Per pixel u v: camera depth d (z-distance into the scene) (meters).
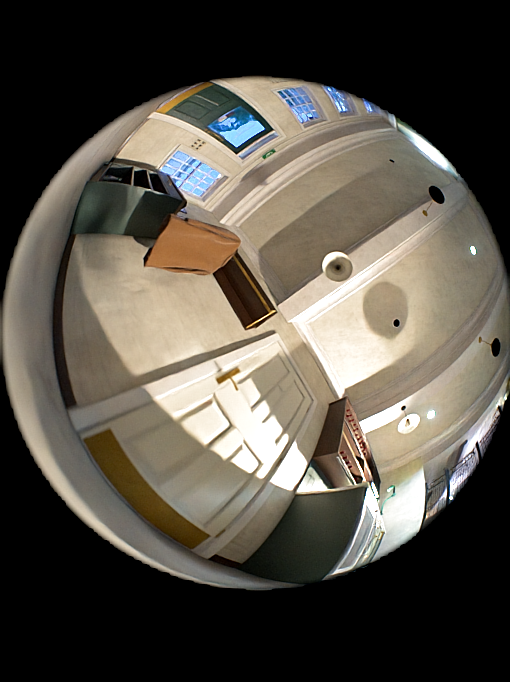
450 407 1.347
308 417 1.609
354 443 1.657
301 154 1.787
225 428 0.928
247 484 0.747
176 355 0.942
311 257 2.580
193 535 0.288
